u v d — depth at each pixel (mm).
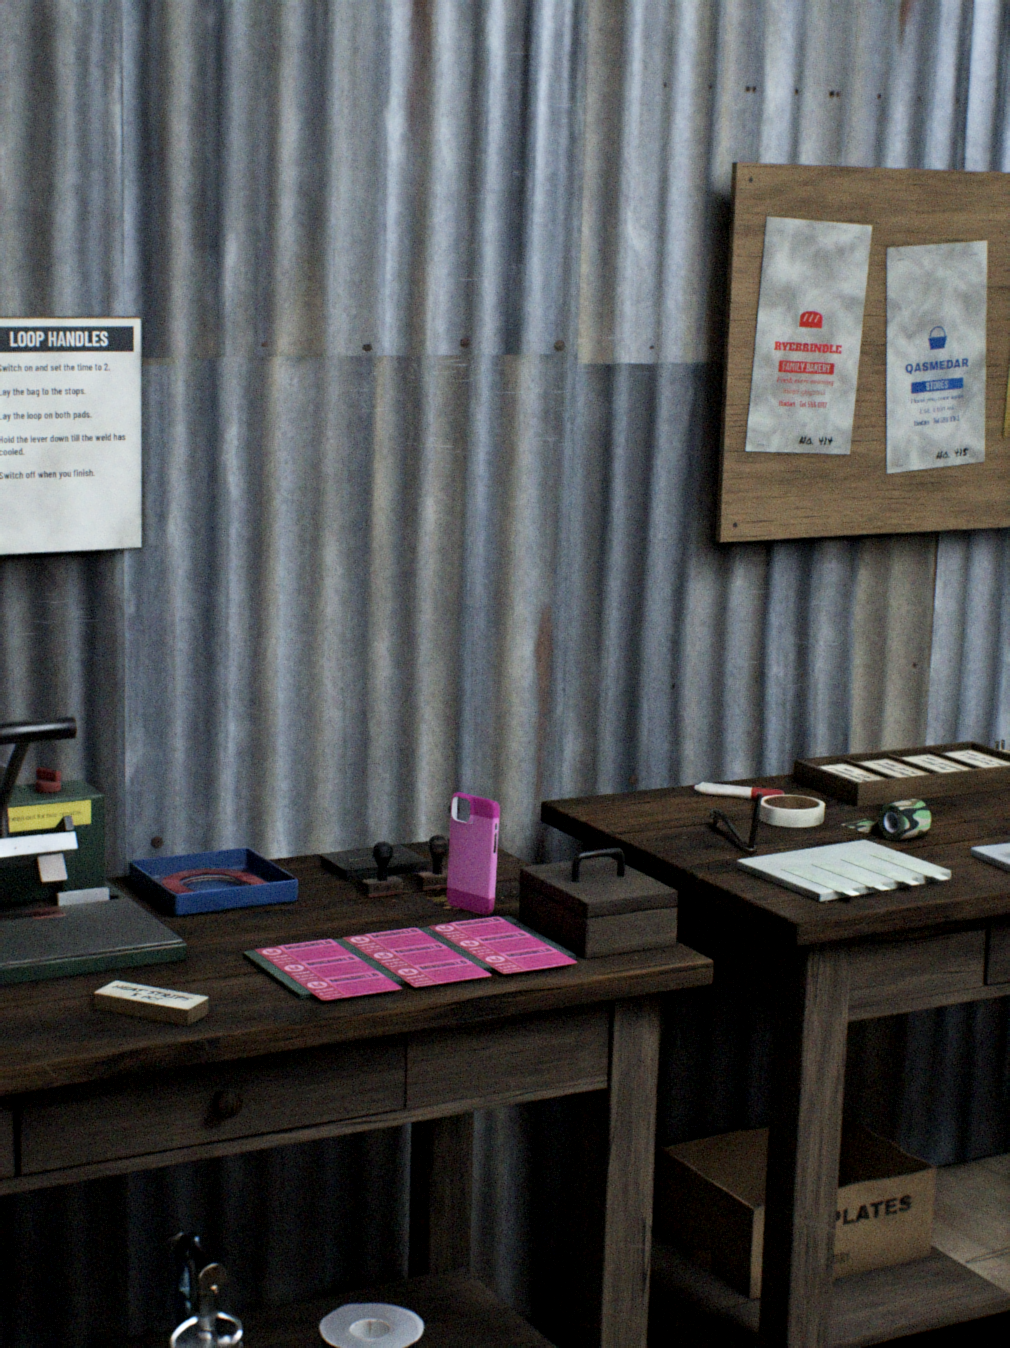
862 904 2974
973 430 3704
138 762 3227
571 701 3544
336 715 3359
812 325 3523
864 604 3771
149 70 3042
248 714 3284
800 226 3481
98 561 3140
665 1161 3477
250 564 3244
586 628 3520
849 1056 3921
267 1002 2675
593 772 3570
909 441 3648
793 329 3509
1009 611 3916
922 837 3297
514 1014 2745
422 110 3232
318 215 3187
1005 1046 4080
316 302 3209
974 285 3652
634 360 3475
